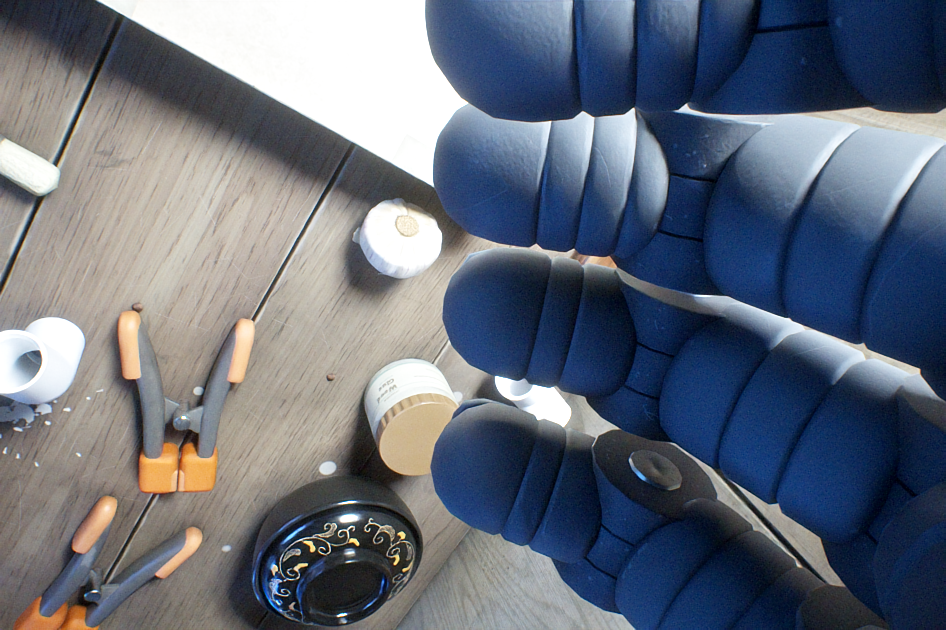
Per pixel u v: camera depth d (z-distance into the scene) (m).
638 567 0.090
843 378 0.077
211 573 0.617
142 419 0.519
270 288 0.511
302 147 0.462
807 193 0.063
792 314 0.069
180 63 0.412
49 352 0.397
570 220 0.075
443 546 0.708
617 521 0.093
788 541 0.444
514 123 0.074
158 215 0.451
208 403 0.506
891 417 0.072
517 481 0.095
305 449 0.585
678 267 0.075
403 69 0.398
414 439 0.532
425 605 0.729
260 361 0.529
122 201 0.439
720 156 0.069
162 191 0.444
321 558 0.534
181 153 0.437
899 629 0.062
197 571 0.610
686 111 0.070
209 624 0.647
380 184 0.493
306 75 0.381
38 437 0.498
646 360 0.091
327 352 0.546
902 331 0.059
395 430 0.521
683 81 0.050
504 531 0.099
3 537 0.528
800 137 0.065
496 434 0.098
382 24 0.382
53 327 0.447
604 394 0.096
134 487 0.546
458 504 0.098
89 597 0.552
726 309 0.088
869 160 0.060
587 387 0.095
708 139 0.069
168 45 0.406
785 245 0.064
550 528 0.095
